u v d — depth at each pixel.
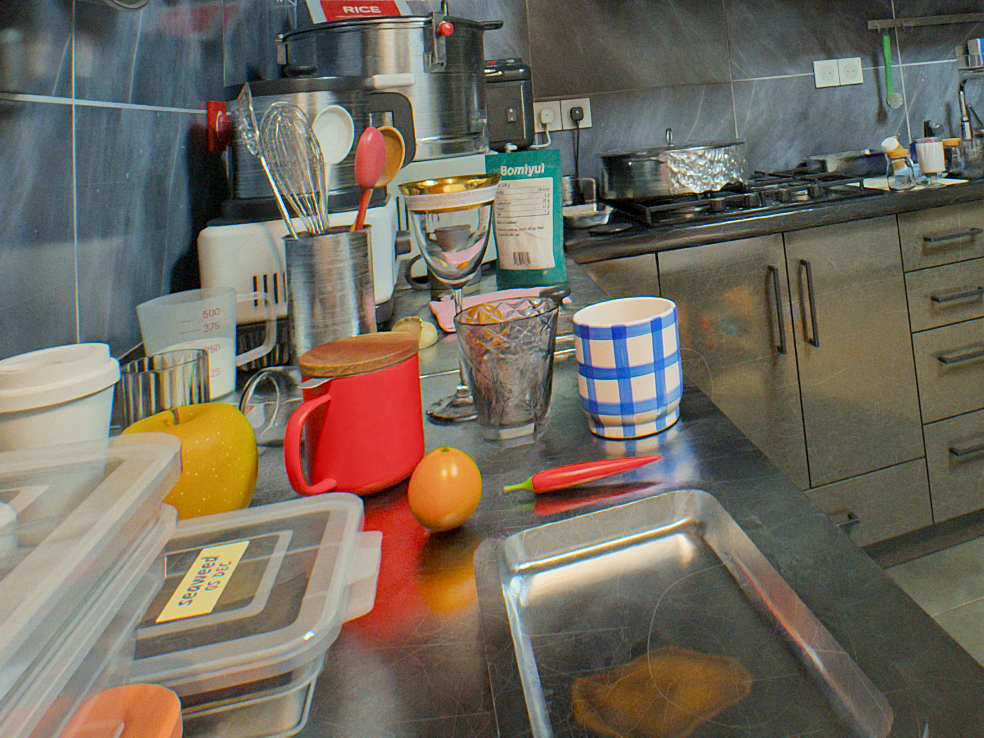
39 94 0.721
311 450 0.577
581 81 2.305
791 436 1.730
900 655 0.359
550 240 1.308
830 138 2.522
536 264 1.298
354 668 0.381
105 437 0.561
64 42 0.778
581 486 0.566
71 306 0.751
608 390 0.645
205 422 0.534
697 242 1.699
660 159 1.876
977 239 1.954
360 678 0.374
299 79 1.113
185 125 1.140
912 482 1.801
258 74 1.624
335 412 0.572
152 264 0.972
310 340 0.888
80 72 0.810
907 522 1.782
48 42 0.745
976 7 2.774
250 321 1.021
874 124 2.578
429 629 0.410
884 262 1.866
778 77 2.500
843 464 1.757
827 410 1.765
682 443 0.625
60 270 0.735
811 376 1.767
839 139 2.531
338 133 1.061
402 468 0.586
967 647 1.517
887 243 1.876
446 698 0.356
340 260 0.911
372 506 0.559
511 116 1.871
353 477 0.566
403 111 1.244
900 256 1.881
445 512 0.499
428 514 0.499
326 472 0.568
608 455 0.615
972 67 2.635
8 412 0.514
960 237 1.940
